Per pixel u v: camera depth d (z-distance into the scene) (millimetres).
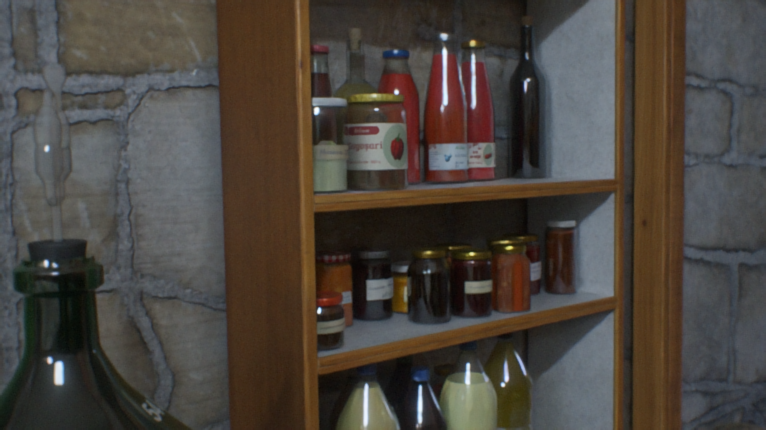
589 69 1563
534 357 1715
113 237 1159
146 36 1171
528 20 1595
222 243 1265
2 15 1049
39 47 1082
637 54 1609
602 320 1575
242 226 1209
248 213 1193
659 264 1600
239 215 1214
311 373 1101
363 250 1381
